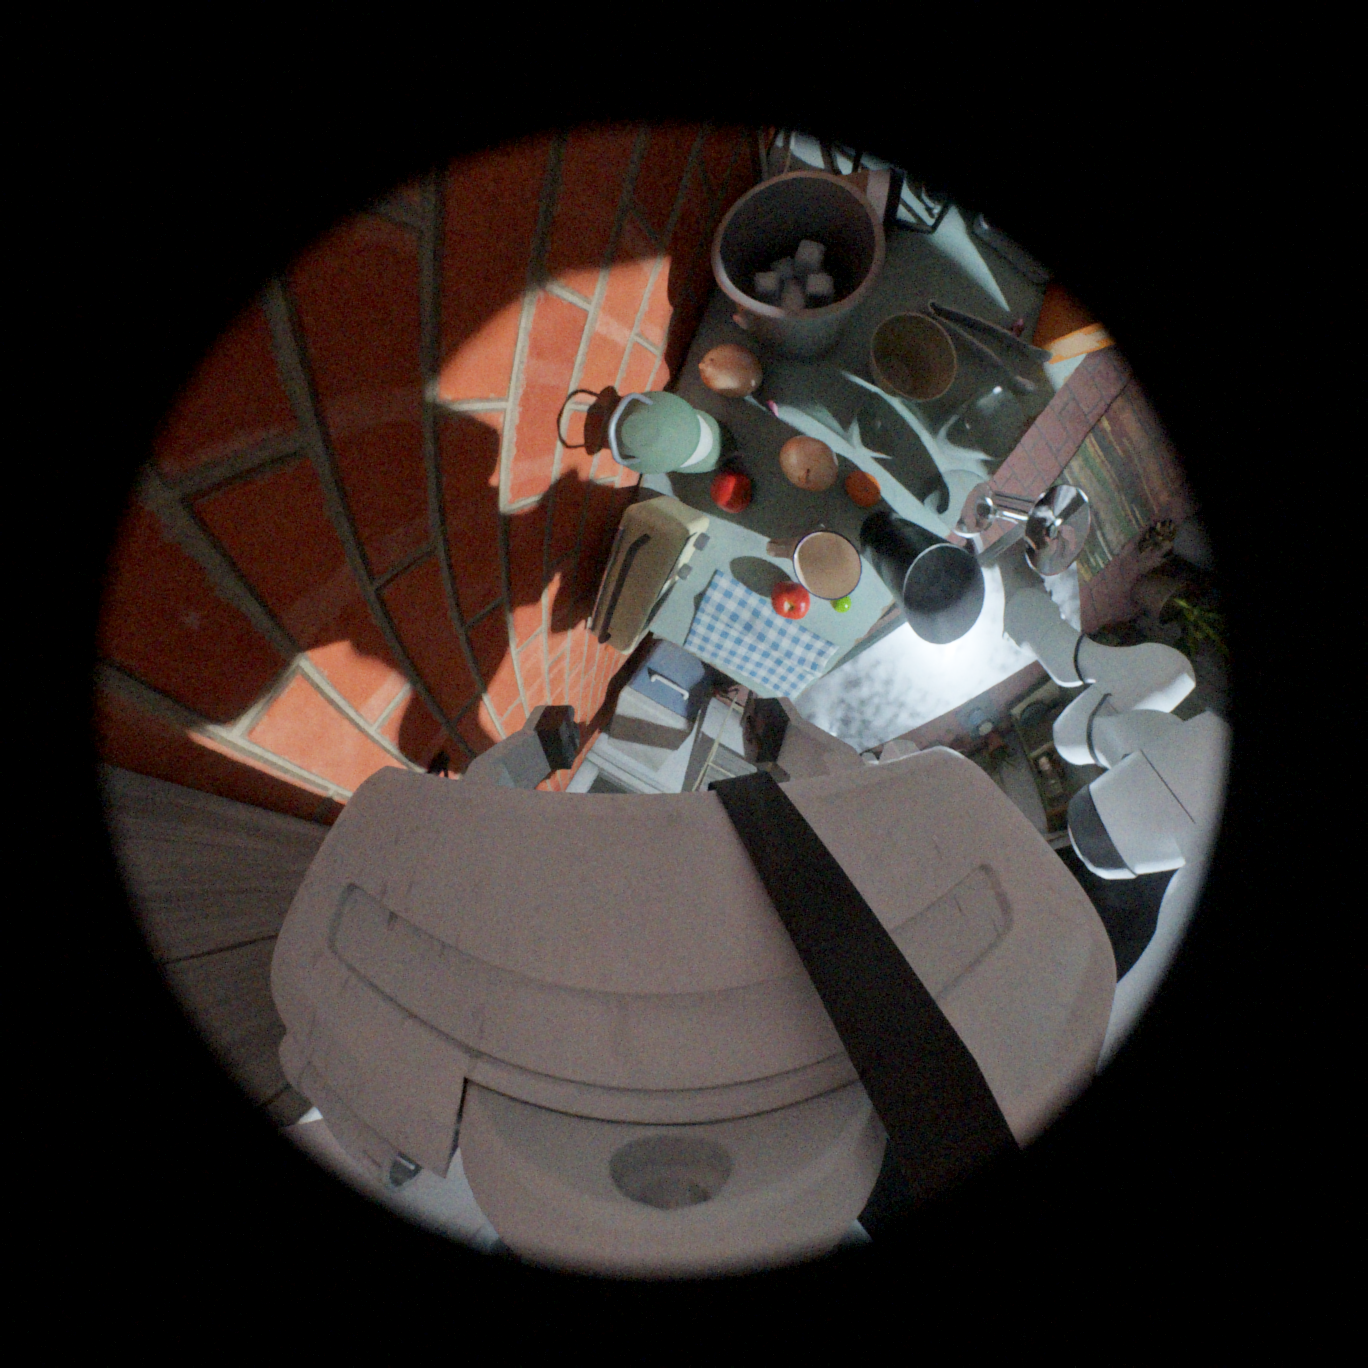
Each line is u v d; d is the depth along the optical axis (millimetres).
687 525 293
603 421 188
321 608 59
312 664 64
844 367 93
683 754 1631
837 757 63
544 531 251
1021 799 482
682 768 1581
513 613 292
